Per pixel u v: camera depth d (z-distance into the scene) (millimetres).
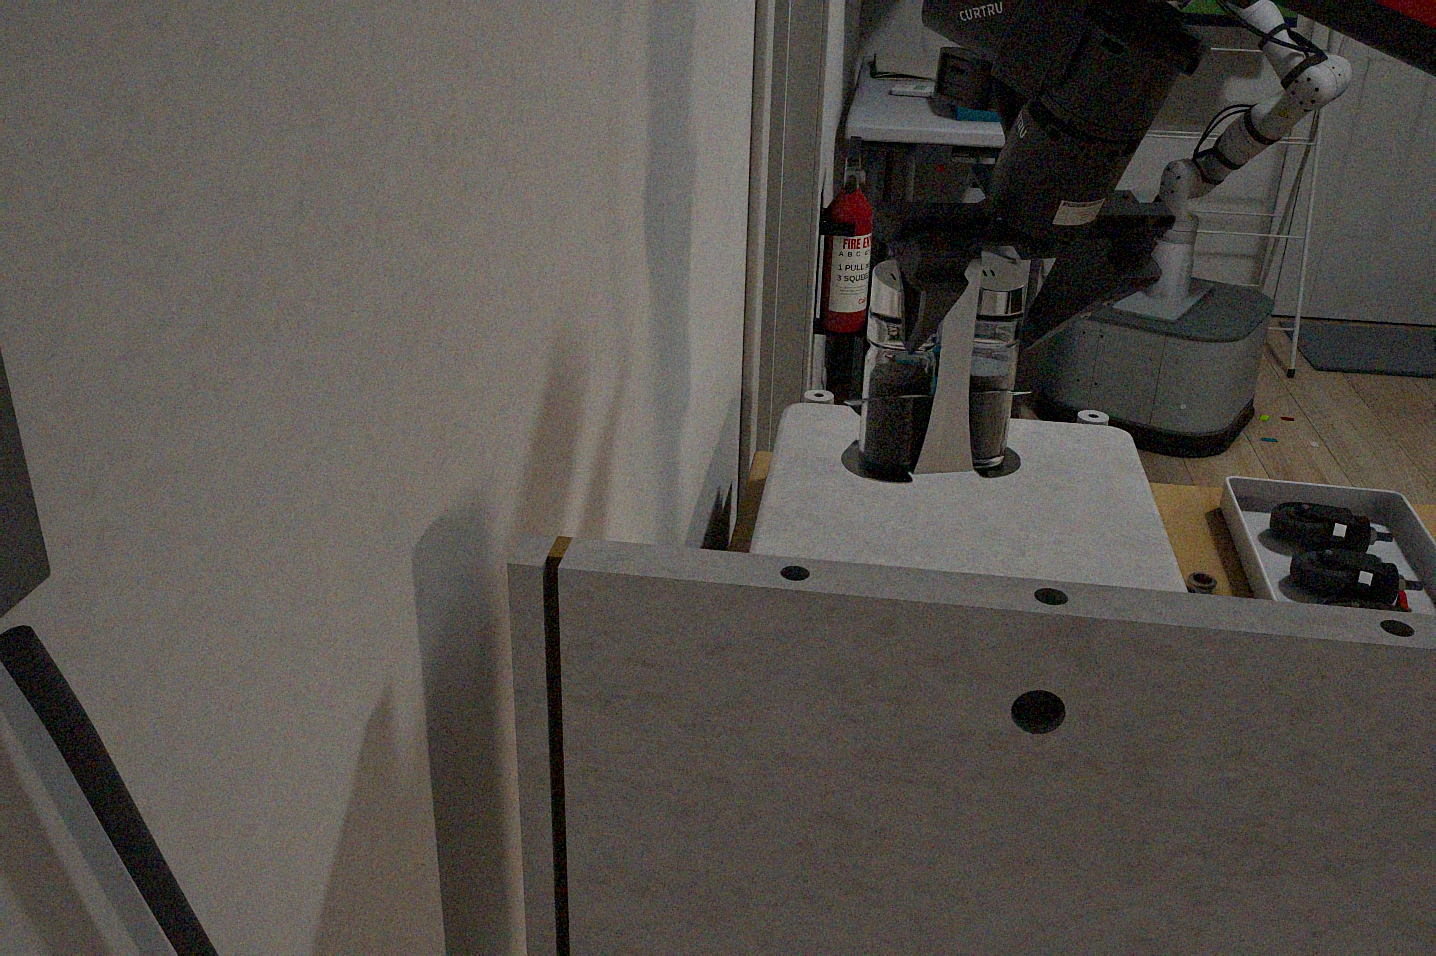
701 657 371
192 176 240
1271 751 359
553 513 542
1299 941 385
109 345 218
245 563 273
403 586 370
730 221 1072
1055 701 377
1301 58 2662
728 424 1185
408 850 393
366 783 354
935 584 362
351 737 340
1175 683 354
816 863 398
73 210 206
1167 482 2968
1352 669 344
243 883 285
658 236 738
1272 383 3539
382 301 337
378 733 360
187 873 260
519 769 398
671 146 756
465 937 463
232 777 276
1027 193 624
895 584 361
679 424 880
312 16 283
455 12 373
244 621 275
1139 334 3037
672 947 421
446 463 399
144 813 242
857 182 2449
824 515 964
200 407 250
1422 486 2983
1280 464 3071
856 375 3108
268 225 271
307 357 295
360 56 310
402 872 390
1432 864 367
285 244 280
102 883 230
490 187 420
